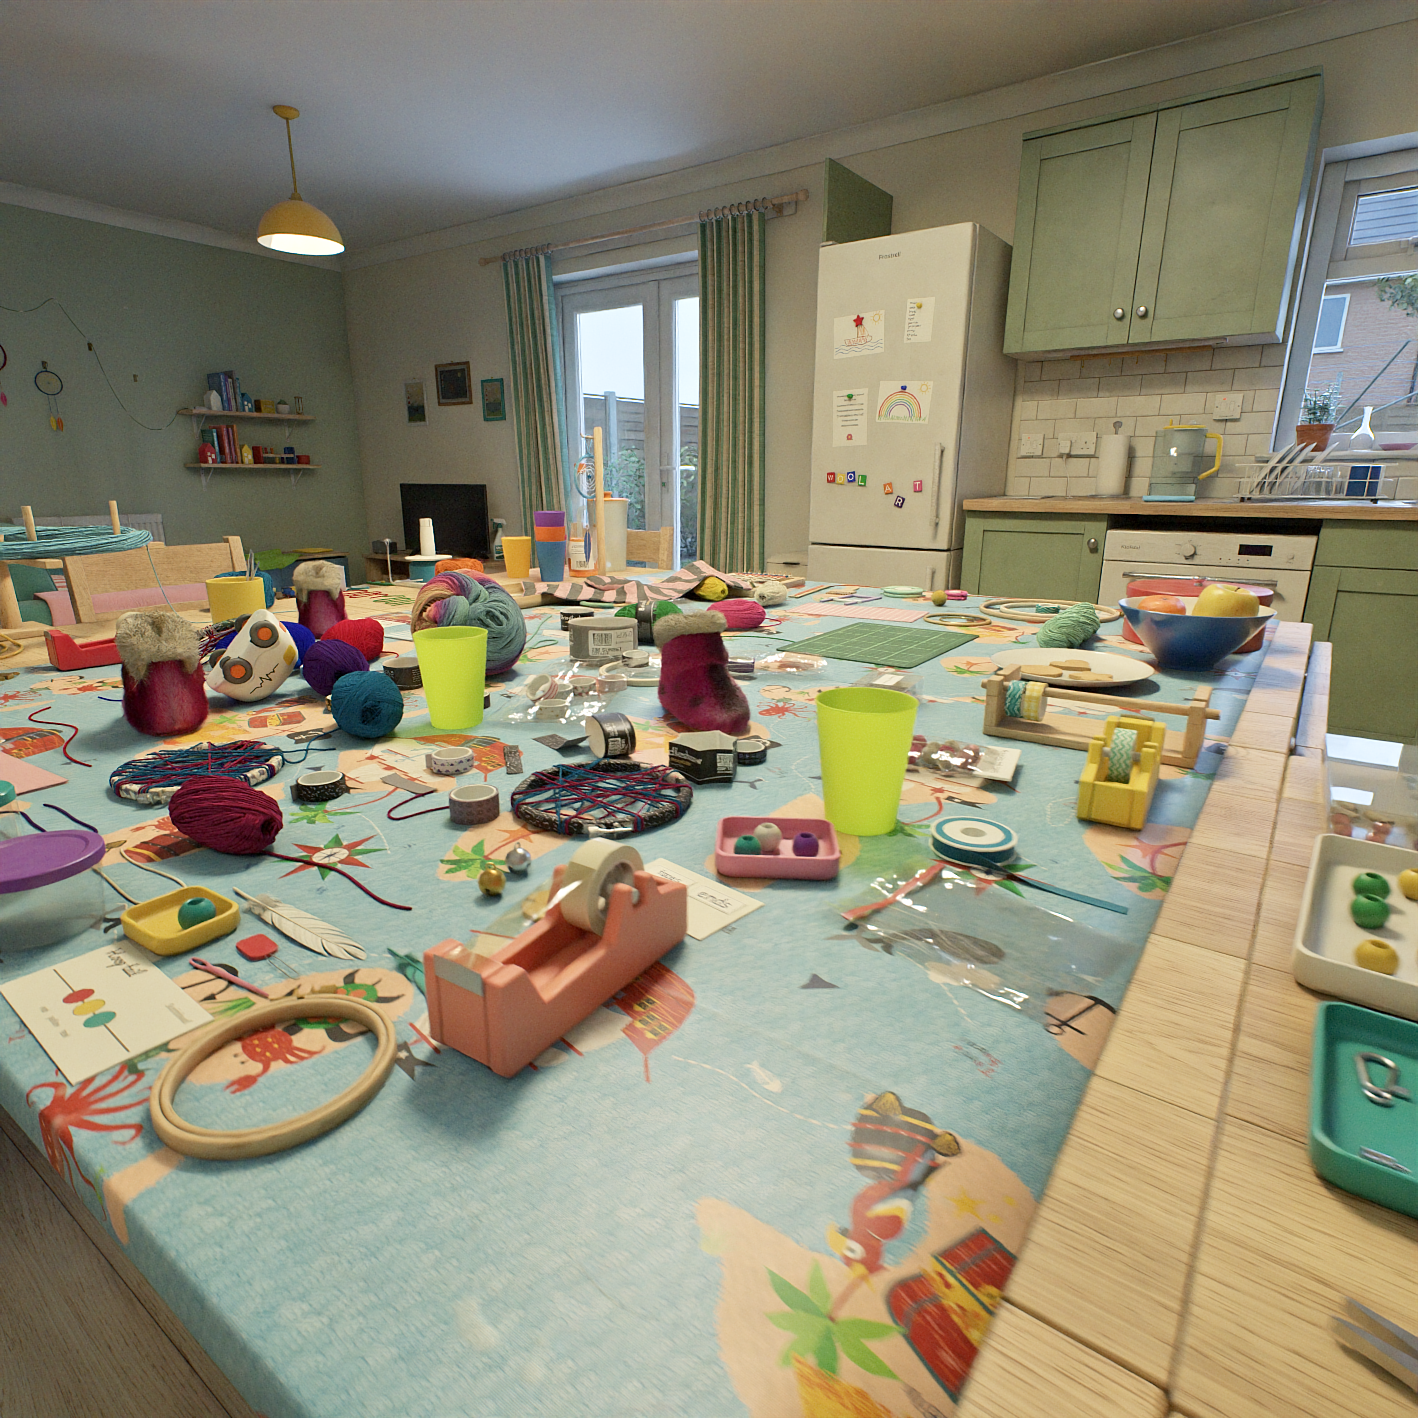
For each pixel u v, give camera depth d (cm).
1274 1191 33.4
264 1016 42.5
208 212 498.6
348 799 72.0
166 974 47.2
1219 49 298.4
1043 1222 31.9
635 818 64.7
